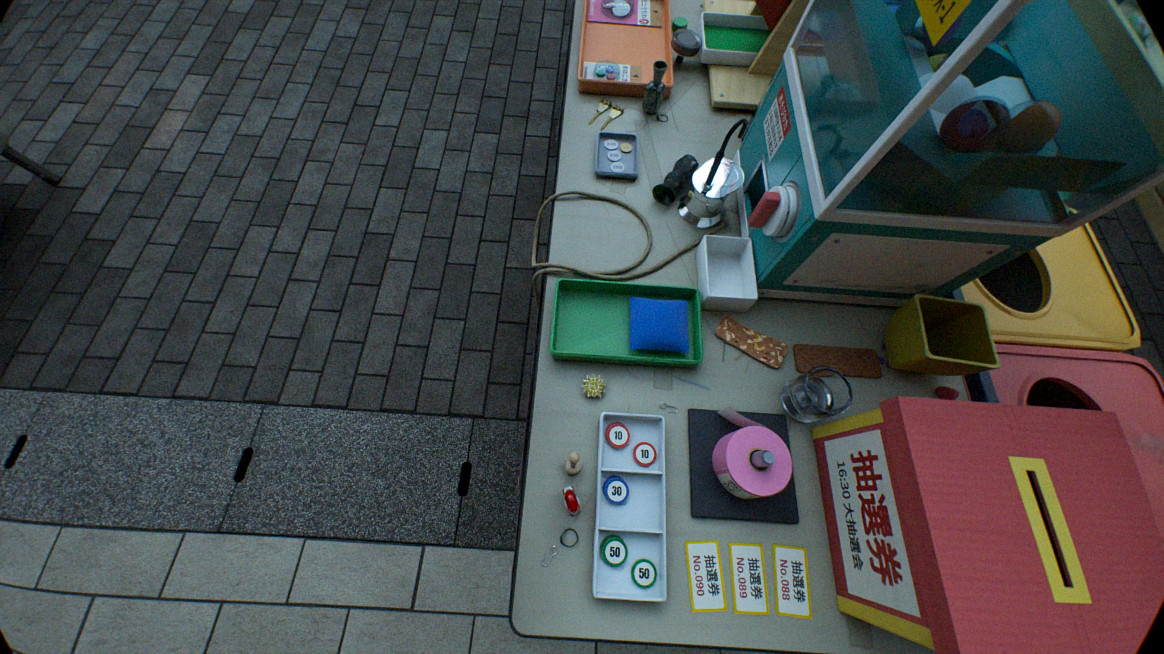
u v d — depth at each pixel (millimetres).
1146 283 1492
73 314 1313
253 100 1680
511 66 1811
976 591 340
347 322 1329
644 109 751
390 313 1347
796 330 603
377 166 1573
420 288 1387
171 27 1825
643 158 718
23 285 1345
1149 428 697
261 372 1259
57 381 1230
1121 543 357
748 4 860
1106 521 363
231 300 1346
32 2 1875
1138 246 1554
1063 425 395
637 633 457
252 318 1324
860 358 585
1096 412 401
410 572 1074
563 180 693
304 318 1330
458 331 1331
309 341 1301
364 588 1057
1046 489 372
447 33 1877
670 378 569
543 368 569
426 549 1095
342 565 1075
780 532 500
